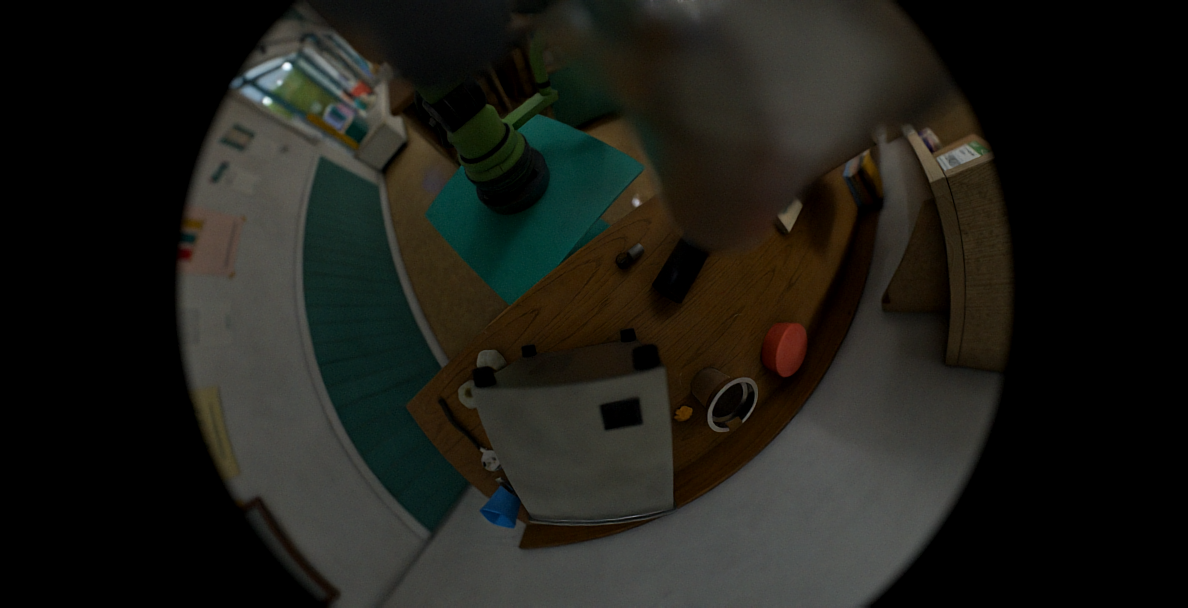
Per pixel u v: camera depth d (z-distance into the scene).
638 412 0.139
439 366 1.092
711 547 0.096
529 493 0.137
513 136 0.274
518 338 0.299
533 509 0.135
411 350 0.936
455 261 1.238
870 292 0.178
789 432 0.185
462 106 0.160
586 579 0.104
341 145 0.618
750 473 0.178
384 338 0.770
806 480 0.093
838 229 0.285
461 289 1.228
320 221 0.461
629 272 0.298
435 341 1.200
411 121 0.413
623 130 1.245
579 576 0.113
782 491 0.109
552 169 0.438
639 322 0.295
